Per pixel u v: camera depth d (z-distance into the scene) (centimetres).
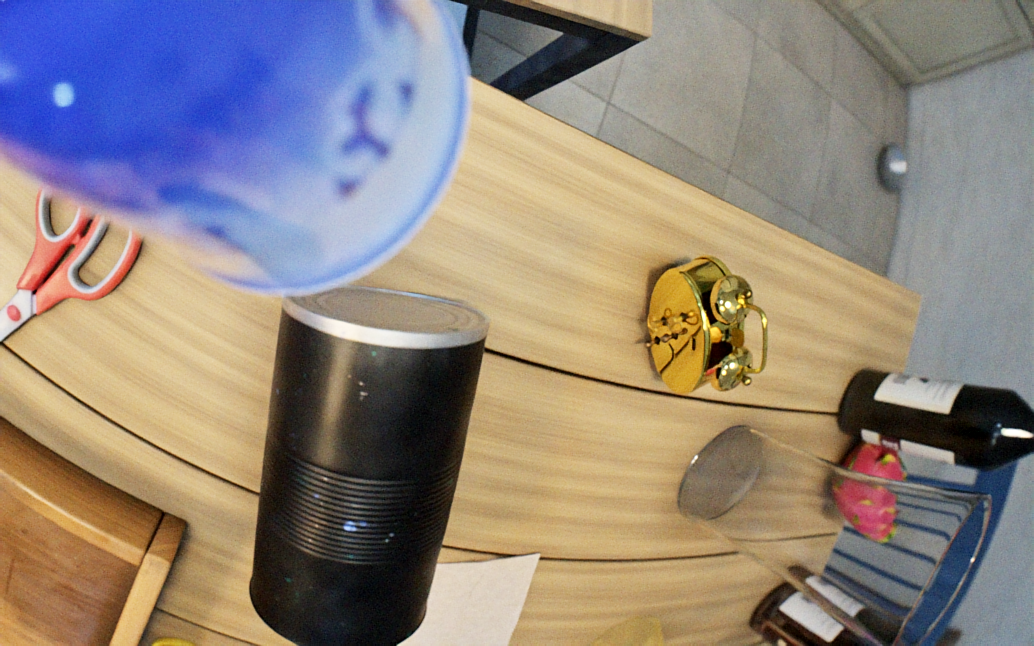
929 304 87.4
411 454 15.7
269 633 16.4
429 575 14.6
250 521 20.2
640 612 19.0
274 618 12.2
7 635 10.1
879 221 118.3
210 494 20.5
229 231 7.0
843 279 31.1
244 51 5.3
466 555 20.9
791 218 112.9
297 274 9.5
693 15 126.5
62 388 21.2
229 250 7.8
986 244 75.7
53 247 23.1
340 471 15.1
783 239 31.5
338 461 15.4
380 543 13.8
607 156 31.3
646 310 28.4
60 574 14.5
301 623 11.8
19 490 14.3
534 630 18.4
